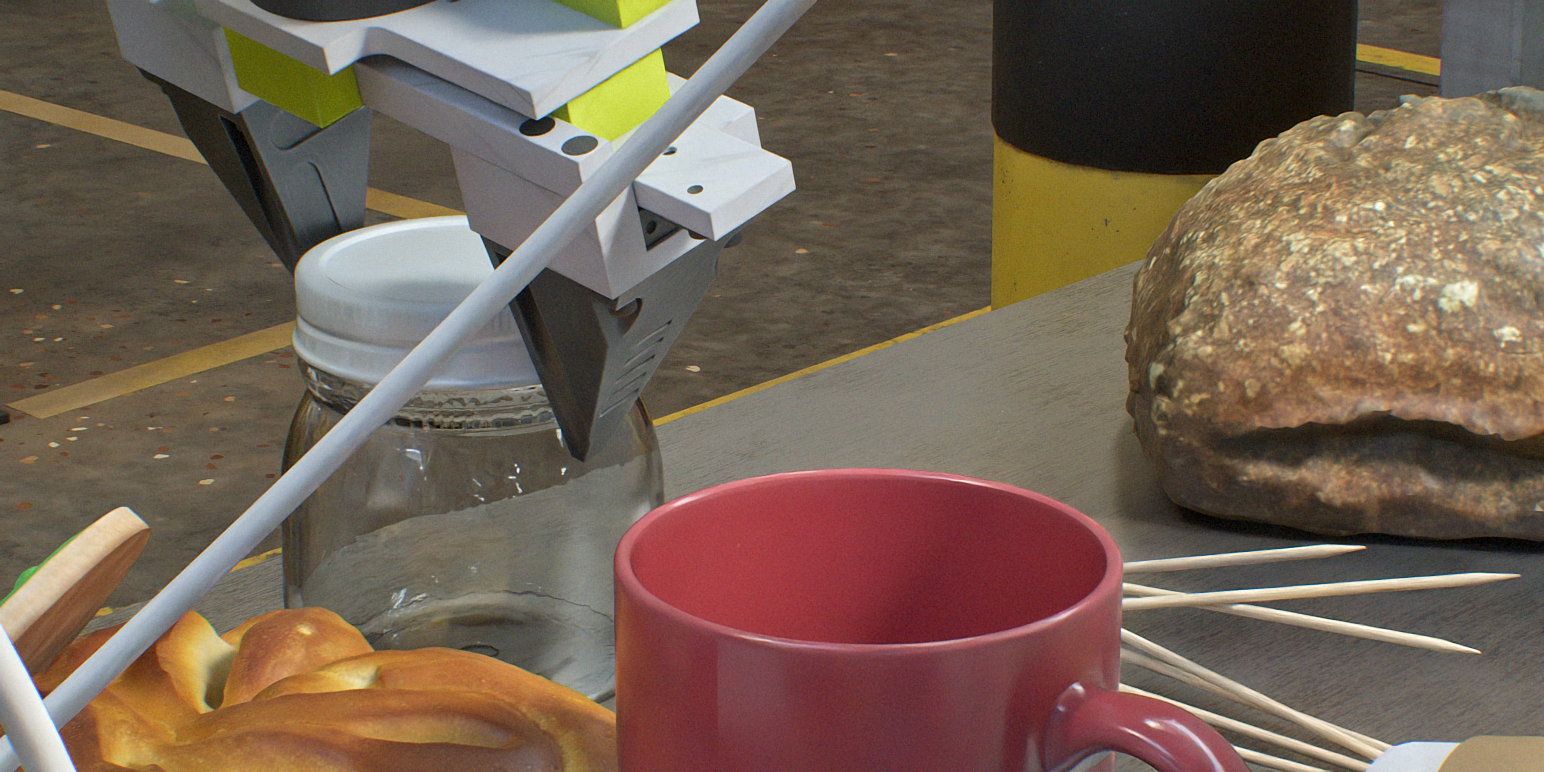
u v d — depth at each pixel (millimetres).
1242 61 1354
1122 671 784
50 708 427
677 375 3538
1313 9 1363
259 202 771
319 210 770
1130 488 894
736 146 662
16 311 3736
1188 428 851
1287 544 857
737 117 672
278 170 757
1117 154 1368
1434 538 855
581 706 652
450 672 653
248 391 3489
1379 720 759
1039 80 1382
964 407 952
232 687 663
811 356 3595
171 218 4071
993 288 1452
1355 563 845
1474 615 814
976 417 944
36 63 4797
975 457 915
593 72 659
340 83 691
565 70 654
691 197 650
